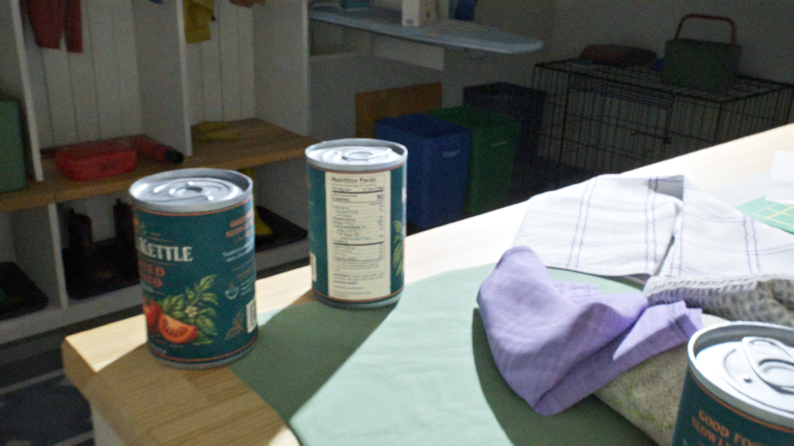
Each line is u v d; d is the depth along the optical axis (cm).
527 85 425.8
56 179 240.6
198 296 44.3
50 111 268.5
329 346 49.2
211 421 41.8
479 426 42.0
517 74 417.9
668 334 40.8
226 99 309.6
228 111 311.8
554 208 73.4
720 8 354.5
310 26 324.9
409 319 52.8
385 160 51.9
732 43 313.1
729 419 27.5
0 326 236.0
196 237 43.1
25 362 229.3
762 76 346.7
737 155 93.0
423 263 61.4
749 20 346.0
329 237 51.9
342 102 348.5
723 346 31.0
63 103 270.4
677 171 86.4
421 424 42.0
